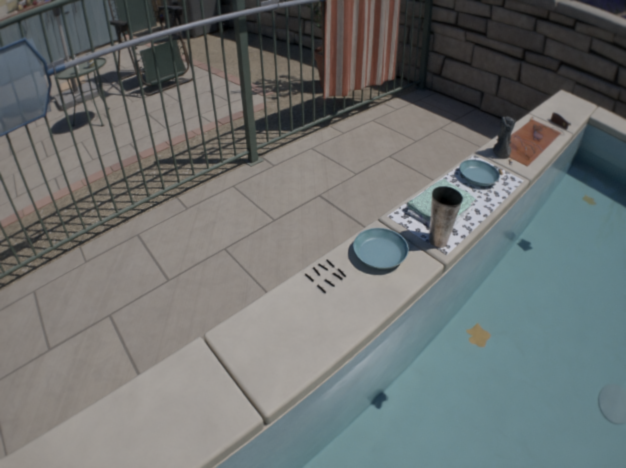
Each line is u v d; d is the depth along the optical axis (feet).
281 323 2.922
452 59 10.070
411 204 3.762
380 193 7.120
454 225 3.620
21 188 8.009
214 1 16.537
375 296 3.072
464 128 9.041
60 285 5.692
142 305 5.370
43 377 4.446
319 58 10.355
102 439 2.231
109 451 2.173
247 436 2.326
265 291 5.513
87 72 9.175
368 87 11.097
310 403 2.702
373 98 9.761
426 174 7.546
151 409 2.408
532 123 5.329
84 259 6.136
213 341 2.817
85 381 4.439
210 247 6.230
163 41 17.088
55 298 5.485
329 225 6.514
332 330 2.853
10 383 4.336
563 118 5.260
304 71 12.326
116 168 8.282
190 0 15.793
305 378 2.570
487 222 3.679
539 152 4.673
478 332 3.074
